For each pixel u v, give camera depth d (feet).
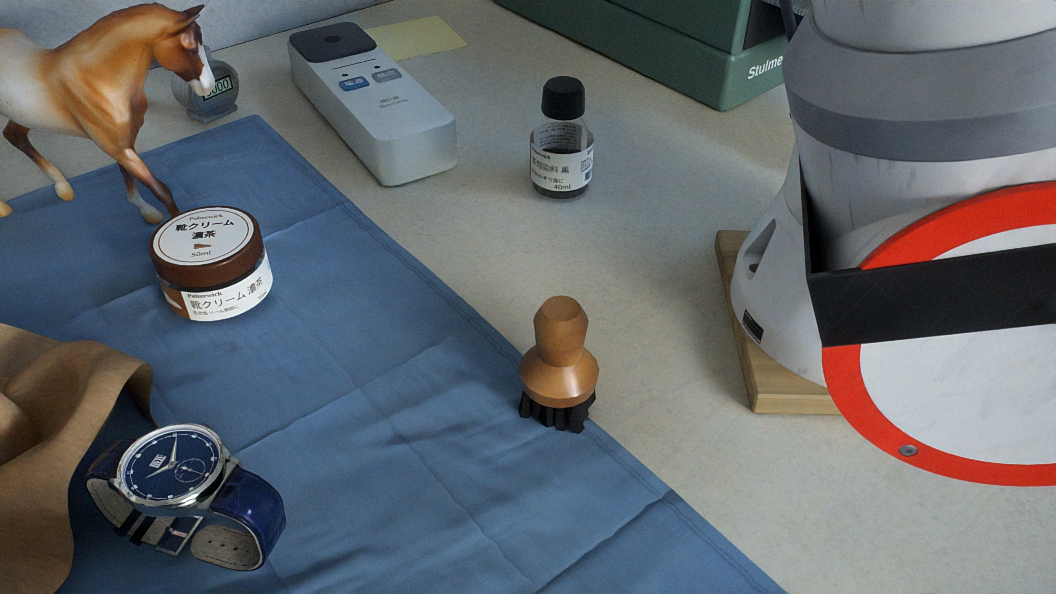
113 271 1.738
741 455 1.389
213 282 1.543
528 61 2.490
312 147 2.117
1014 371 0.805
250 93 2.332
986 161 0.691
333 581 1.208
